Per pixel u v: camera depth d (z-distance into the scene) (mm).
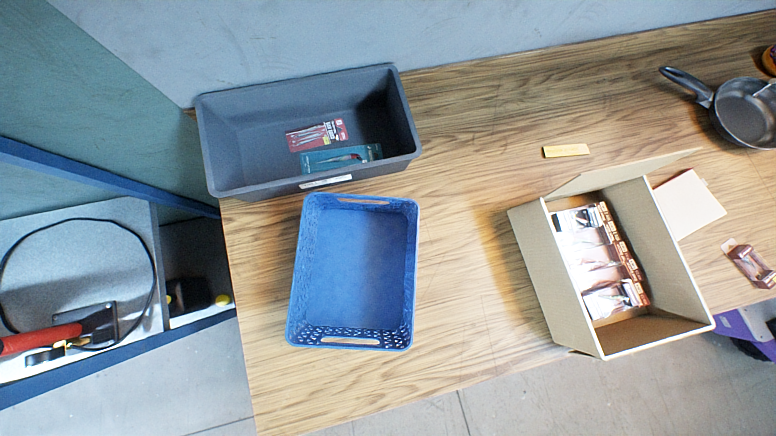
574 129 680
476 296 587
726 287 620
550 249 514
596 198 642
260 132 631
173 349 1292
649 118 698
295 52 479
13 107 470
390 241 594
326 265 577
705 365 1406
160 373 1269
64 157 635
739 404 1377
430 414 1295
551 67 704
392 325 560
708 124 703
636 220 567
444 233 610
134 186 795
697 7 614
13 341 640
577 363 1375
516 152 659
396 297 572
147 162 738
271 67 499
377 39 493
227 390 1270
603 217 592
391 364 551
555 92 698
